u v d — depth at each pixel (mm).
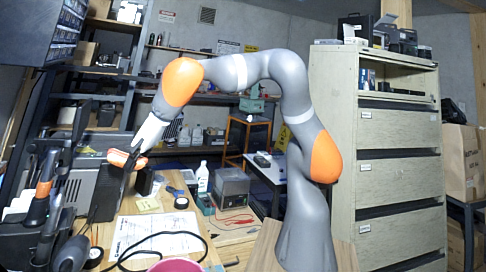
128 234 840
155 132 802
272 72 966
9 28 725
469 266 1677
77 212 887
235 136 3927
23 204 723
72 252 527
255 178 3196
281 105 1012
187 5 4225
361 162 1501
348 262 1001
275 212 1338
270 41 4827
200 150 3394
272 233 1109
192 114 3989
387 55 1752
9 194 1350
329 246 948
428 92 1981
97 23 2023
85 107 859
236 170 1614
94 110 1992
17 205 716
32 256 589
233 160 3673
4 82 959
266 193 2863
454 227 1946
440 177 1798
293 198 1009
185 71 800
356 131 1521
